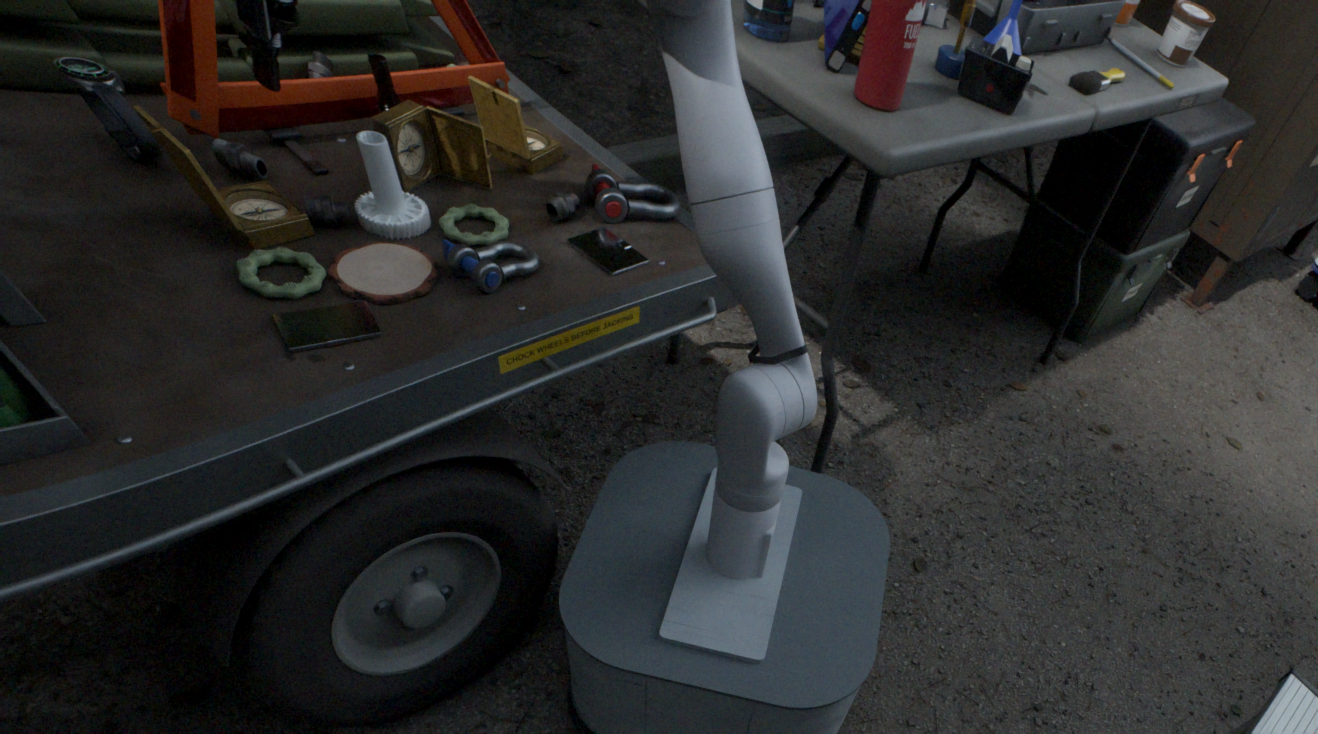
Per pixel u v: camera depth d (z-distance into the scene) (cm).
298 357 73.2
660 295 90.8
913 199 246.8
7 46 79.7
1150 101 135.8
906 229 234.8
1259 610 183.9
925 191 252.0
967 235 242.5
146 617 118.5
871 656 110.8
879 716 142.5
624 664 101.1
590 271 90.1
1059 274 213.3
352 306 77.6
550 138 99.6
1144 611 172.9
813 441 174.0
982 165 190.3
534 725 126.1
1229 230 235.2
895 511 169.0
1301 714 101.7
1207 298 256.4
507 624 120.8
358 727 118.6
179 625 119.2
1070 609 167.3
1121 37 149.7
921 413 187.7
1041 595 167.1
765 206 73.0
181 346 70.4
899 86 100.9
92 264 72.7
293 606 85.2
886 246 226.3
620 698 108.3
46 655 112.1
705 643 104.3
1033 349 215.5
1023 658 157.3
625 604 105.5
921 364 198.7
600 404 164.5
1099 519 184.8
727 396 85.2
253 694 116.8
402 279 81.1
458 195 92.1
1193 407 222.8
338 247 82.4
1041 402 203.3
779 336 83.7
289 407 69.9
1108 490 191.4
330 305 77.7
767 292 78.9
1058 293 217.3
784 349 84.8
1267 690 170.9
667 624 104.4
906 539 165.6
